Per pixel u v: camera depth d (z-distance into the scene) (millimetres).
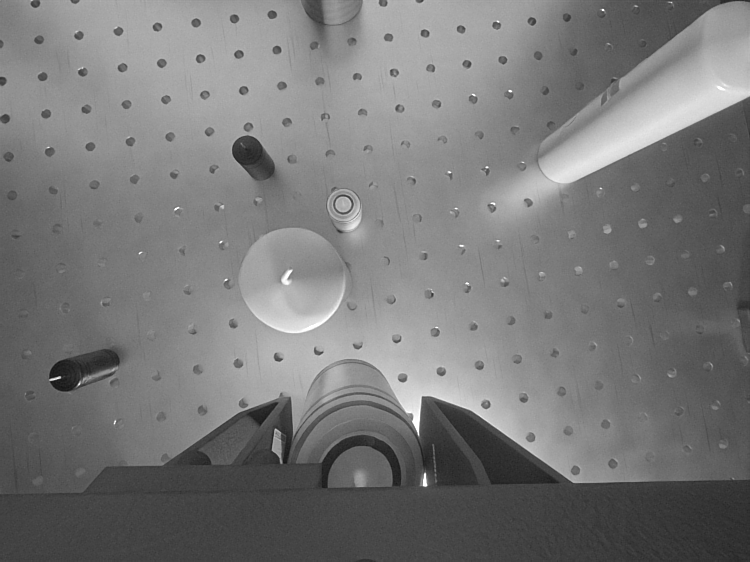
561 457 375
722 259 397
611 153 307
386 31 398
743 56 201
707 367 393
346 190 325
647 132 266
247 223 377
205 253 373
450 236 385
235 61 388
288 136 385
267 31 392
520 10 406
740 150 406
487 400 385
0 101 374
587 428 378
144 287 368
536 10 407
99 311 365
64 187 371
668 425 382
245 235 376
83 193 372
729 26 203
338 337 373
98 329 363
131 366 362
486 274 384
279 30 392
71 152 374
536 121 398
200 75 385
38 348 360
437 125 393
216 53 388
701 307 392
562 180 384
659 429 381
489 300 382
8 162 371
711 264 396
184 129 381
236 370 367
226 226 376
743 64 202
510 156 394
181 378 364
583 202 394
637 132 271
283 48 391
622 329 387
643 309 389
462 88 397
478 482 50
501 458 72
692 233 397
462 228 386
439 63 398
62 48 381
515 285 385
